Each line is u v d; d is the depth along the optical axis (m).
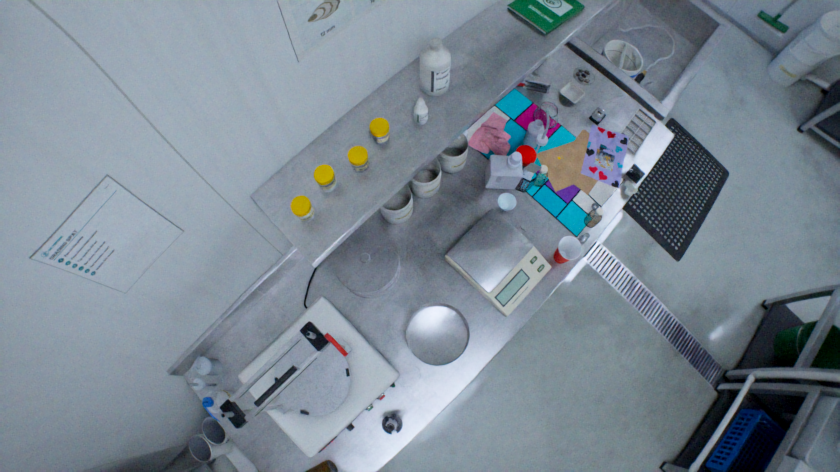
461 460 2.032
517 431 2.075
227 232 1.035
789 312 2.078
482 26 1.165
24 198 0.491
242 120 0.802
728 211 2.446
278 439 1.276
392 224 1.507
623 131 1.619
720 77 2.815
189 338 1.242
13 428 0.795
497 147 1.560
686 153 2.572
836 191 2.491
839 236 2.375
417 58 1.126
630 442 2.023
